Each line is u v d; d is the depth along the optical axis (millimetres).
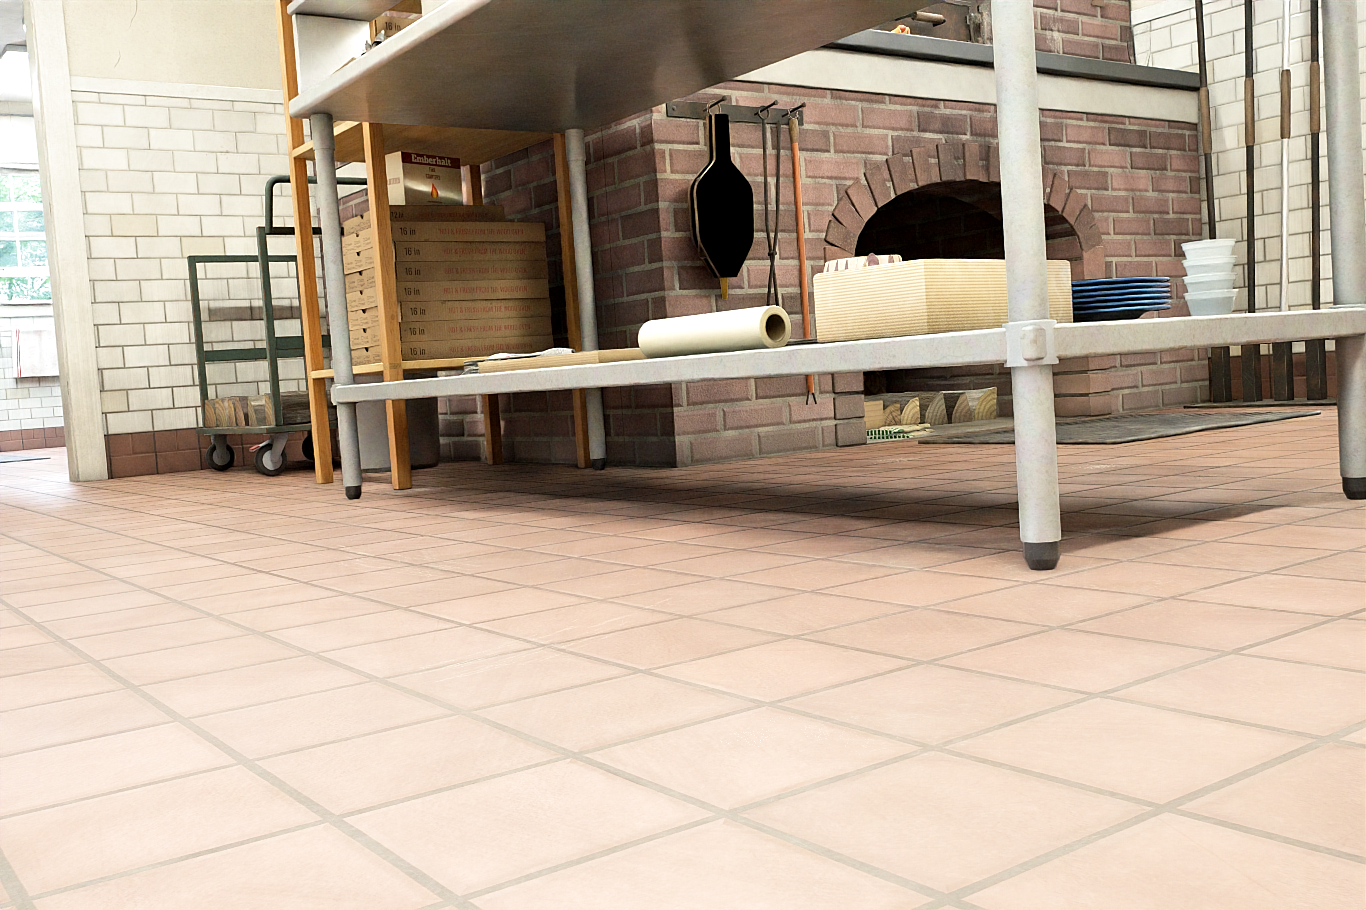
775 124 3308
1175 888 539
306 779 779
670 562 1571
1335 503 1681
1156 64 4498
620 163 3216
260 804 737
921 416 4125
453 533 2052
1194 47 4377
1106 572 1293
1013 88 1295
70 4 4422
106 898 611
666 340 1957
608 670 1014
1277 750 707
